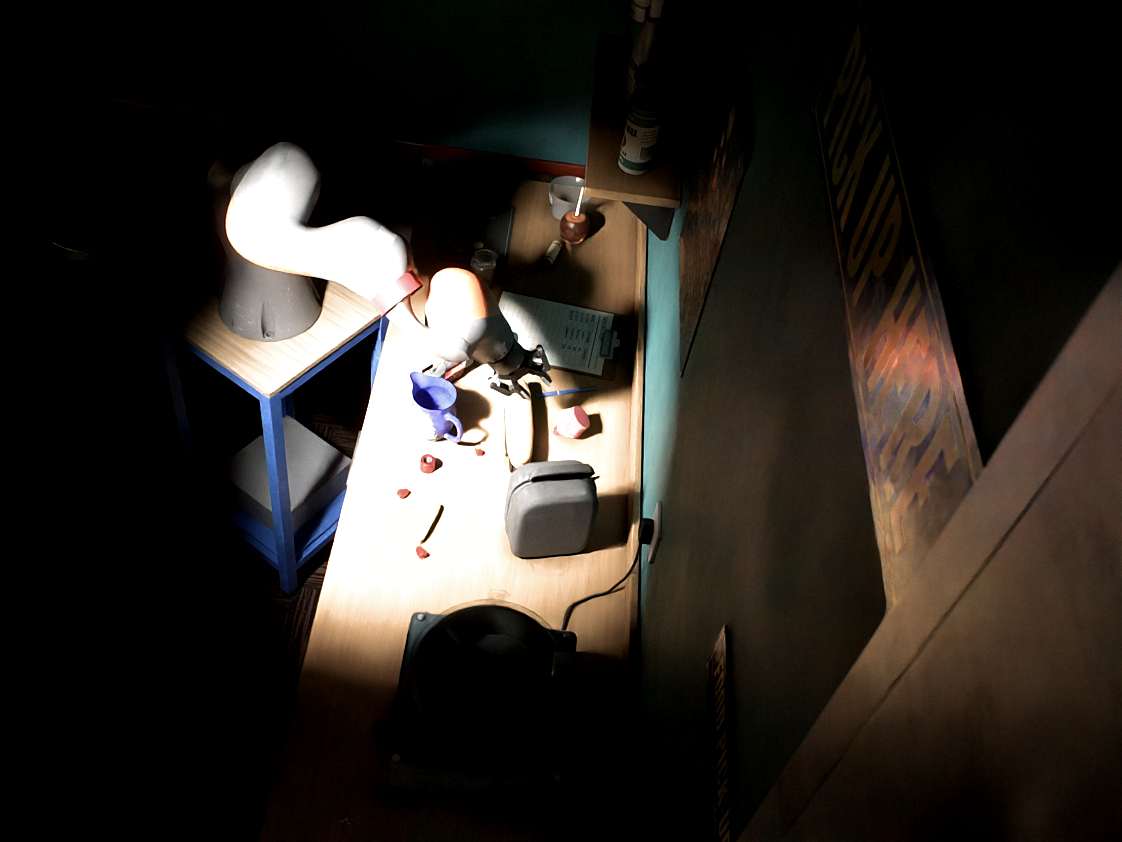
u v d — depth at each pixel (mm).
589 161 2313
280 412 2544
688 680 1532
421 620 1956
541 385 2528
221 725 2834
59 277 3042
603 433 2451
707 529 1544
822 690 948
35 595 3022
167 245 3413
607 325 2682
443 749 1794
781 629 1101
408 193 3191
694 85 2337
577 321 2679
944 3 879
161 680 2898
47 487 3263
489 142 3039
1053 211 647
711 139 1974
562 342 2625
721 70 1992
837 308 1059
